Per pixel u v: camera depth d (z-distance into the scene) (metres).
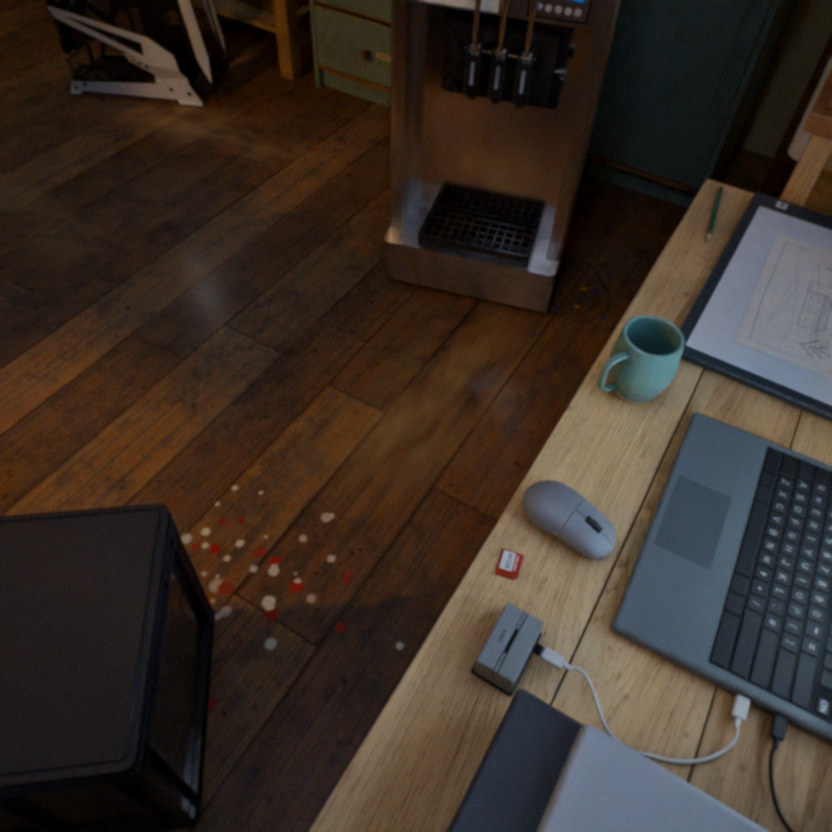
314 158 2.622
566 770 0.525
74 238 2.248
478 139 1.840
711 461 0.825
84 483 1.649
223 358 1.931
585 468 0.831
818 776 0.621
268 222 2.349
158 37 2.861
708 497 0.791
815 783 0.618
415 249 1.963
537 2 1.456
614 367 0.875
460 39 1.589
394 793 0.598
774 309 1.014
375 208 2.427
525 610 0.711
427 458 1.739
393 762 0.614
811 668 0.667
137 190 2.437
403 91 1.702
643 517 0.790
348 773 0.607
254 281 2.148
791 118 2.642
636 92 2.299
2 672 0.954
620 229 2.409
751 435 0.854
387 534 1.595
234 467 1.697
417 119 1.846
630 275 2.246
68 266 2.157
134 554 1.077
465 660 0.675
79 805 1.038
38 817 1.051
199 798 1.220
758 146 2.768
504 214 1.986
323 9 2.722
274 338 1.990
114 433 1.748
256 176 2.525
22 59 3.042
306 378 1.896
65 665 0.964
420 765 0.613
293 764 1.276
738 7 1.996
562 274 2.235
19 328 1.973
